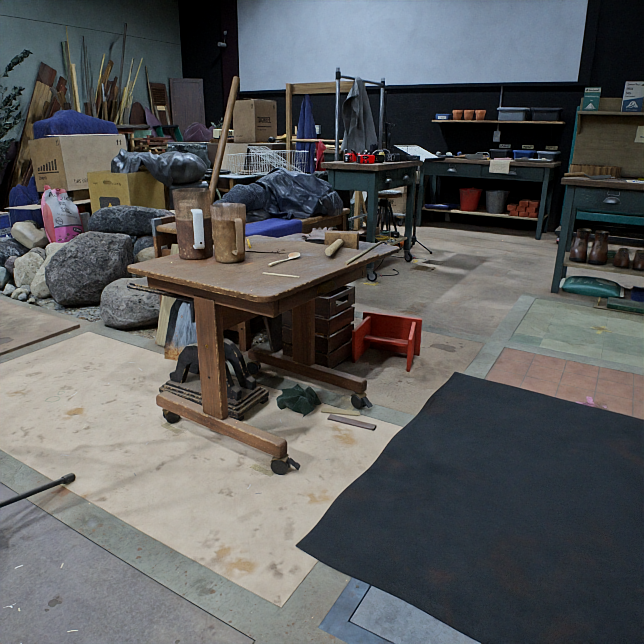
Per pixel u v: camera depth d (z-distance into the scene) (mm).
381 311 3219
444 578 1264
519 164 5319
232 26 7239
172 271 1648
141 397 2154
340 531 1427
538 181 5314
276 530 1439
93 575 1273
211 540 1398
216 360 1677
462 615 1168
